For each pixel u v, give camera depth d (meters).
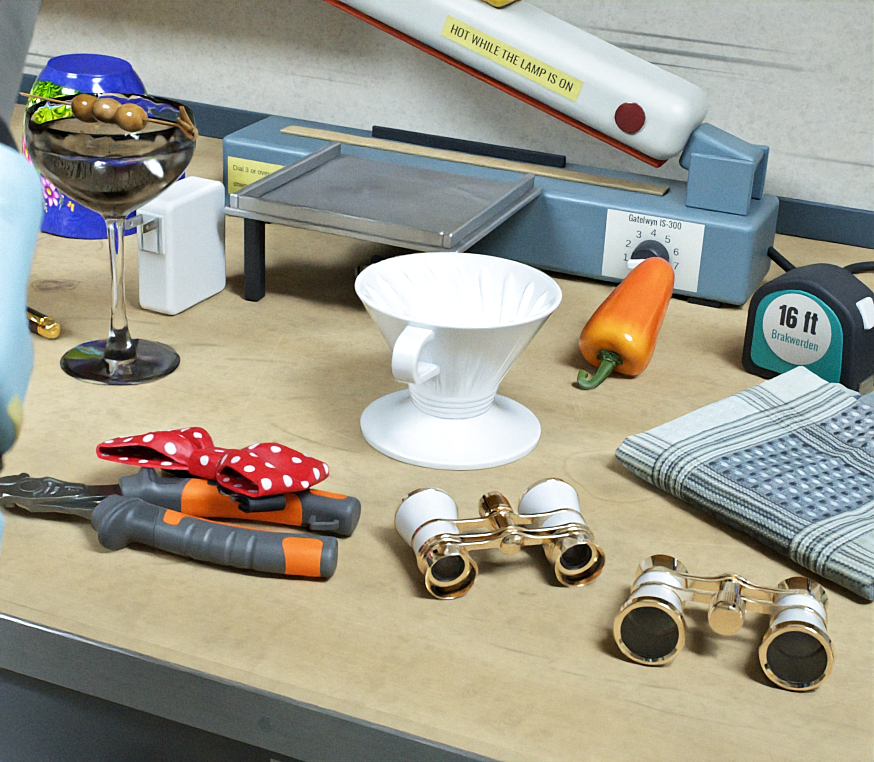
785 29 1.248
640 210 1.122
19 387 0.290
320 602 0.749
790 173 1.287
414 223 1.055
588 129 1.146
